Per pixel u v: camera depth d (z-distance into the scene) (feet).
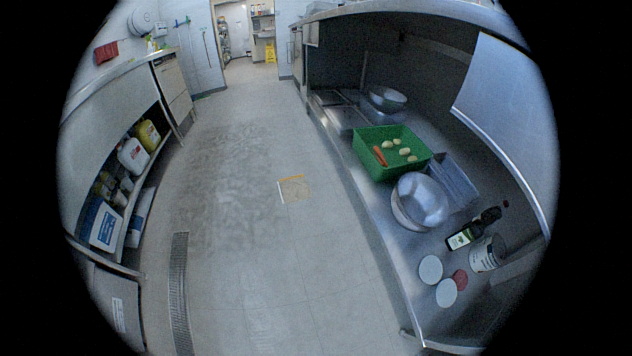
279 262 2.077
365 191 2.189
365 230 2.418
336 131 3.106
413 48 2.369
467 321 0.748
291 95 6.143
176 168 3.332
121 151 1.699
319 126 4.479
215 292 1.646
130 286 1.019
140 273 1.331
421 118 2.878
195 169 3.316
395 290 1.691
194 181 3.064
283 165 3.417
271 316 1.513
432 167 2.089
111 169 2.153
